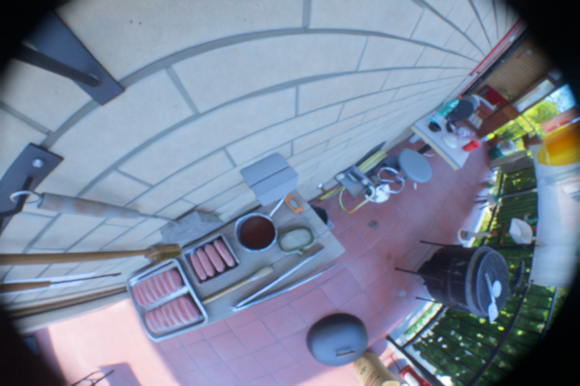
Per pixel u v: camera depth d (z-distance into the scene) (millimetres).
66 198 72
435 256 816
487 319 365
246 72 111
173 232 253
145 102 84
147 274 399
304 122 237
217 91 114
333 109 243
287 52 108
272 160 267
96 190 109
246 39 84
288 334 906
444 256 740
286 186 270
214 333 899
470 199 1332
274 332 917
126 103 74
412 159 877
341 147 467
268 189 243
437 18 95
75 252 124
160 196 191
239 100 141
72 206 76
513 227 587
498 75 1036
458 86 625
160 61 67
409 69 222
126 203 156
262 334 909
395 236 1231
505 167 1212
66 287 178
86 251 158
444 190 1411
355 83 197
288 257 442
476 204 1294
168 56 67
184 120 125
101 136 78
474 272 472
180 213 271
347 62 148
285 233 451
